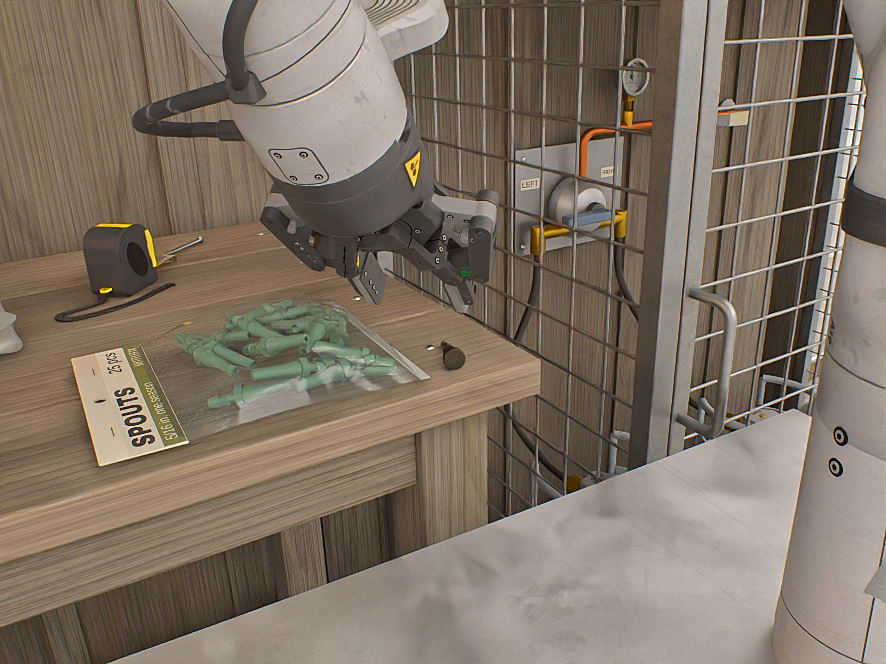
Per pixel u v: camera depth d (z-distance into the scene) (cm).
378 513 128.9
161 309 71.3
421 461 60.5
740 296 161.4
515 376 58.4
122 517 45.8
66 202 90.4
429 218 40.8
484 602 44.6
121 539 50.3
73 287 77.7
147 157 93.4
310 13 28.4
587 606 44.1
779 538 49.1
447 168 115.5
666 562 47.3
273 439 49.5
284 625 43.3
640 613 43.4
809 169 160.9
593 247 135.6
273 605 44.8
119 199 93.3
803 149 161.0
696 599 44.3
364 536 129.7
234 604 119.7
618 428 153.4
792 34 144.8
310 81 30.5
